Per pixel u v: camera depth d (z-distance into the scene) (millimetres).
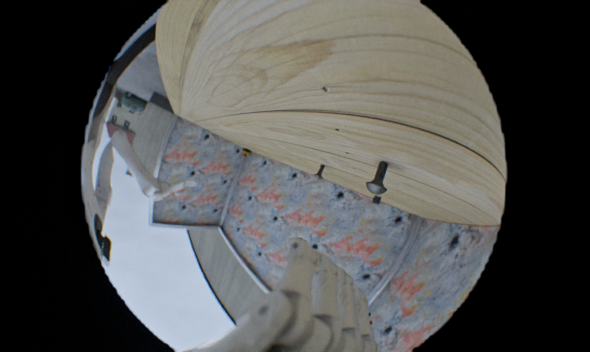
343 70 55
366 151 145
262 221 1008
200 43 51
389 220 541
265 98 125
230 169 1287
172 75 105
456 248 121
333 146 186
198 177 1021
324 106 100
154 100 2474
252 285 1093
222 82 112
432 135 56
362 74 51
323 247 694
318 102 98
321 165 365
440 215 210
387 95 55
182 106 313
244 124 278
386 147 110
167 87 158
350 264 577
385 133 91
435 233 265
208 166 1076
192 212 1039
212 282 1530
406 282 271
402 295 234
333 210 731
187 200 974
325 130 146
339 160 244
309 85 81
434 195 136
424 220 396
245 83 105
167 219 819
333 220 713
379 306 311
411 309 134
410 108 52
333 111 101
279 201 967
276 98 117
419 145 75
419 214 377
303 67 65
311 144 226
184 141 824
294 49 52
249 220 1096
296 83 84
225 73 93
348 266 579
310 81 76
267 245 917
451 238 163
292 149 343
